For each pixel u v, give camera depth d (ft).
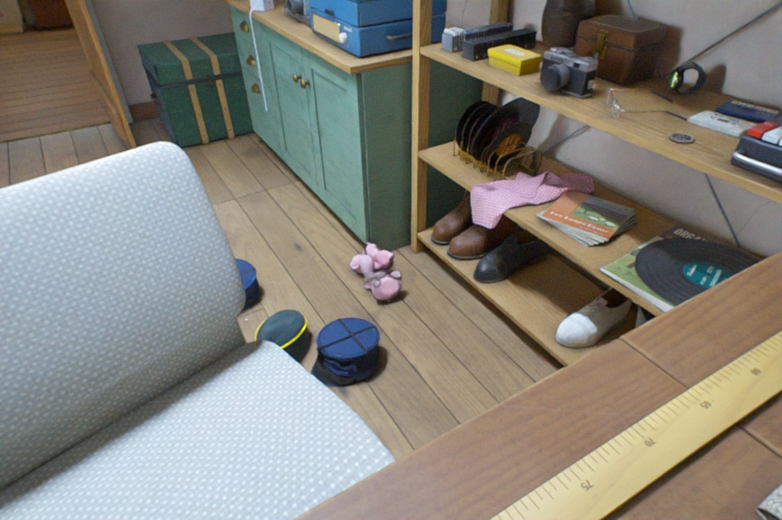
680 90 4.014
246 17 7.666
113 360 2.745
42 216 2.547
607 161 5.145
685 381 1.111
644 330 1.232
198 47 9.331
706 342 1.199
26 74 12.830
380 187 6.142
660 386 1.101
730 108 3.663
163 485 2.660
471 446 0.994
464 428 1.025
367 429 2.851
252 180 8.425
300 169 7.821
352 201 6.502
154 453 2.815
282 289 6.225
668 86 4.130
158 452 2.819
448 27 6.308
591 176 5.374
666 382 1.109
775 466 0.958
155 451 2.825
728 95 4.014
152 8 9.642
